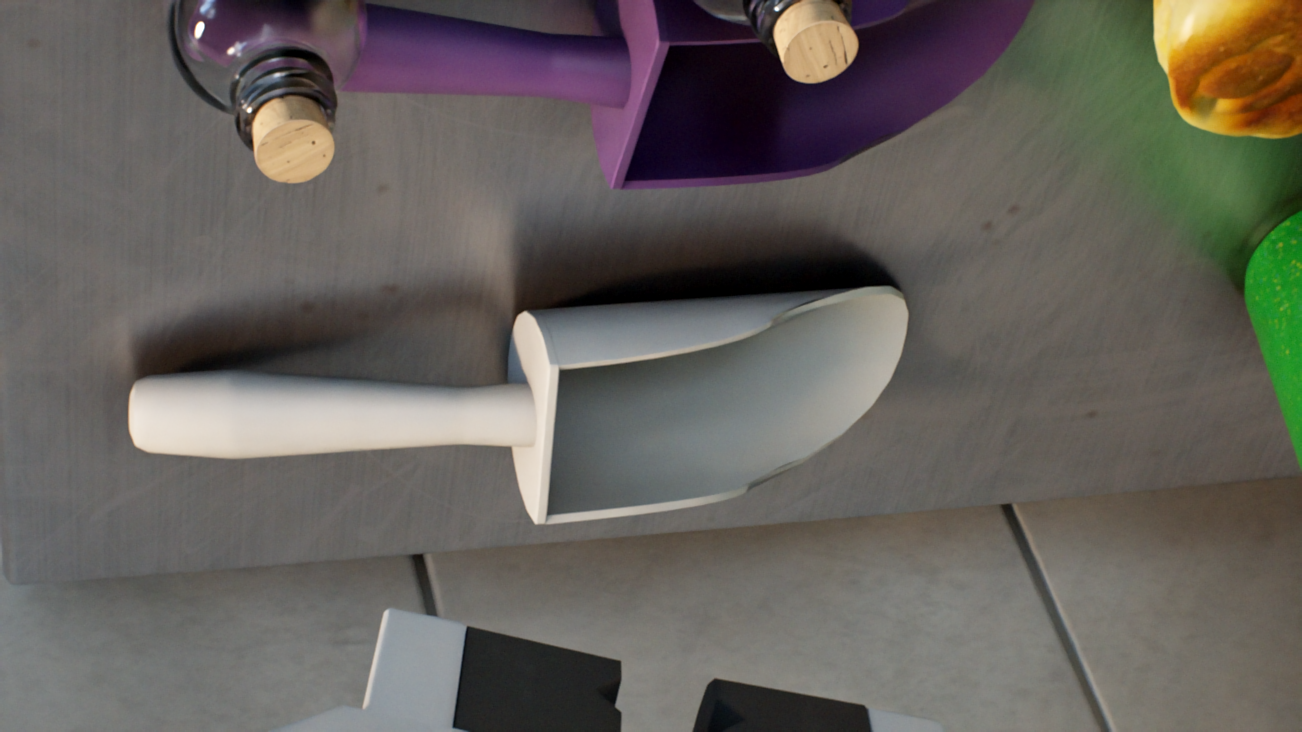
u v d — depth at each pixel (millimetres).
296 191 606
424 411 633
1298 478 882
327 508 690
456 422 634
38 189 586
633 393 676
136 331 626
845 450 726
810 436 686
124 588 768
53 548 676
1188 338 727
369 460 681
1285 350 678
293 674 754
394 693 137
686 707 768
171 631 759
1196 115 596
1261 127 606
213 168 595
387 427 631
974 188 661
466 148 609
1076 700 792
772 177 595
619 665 148
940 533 837
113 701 737
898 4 563
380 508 696
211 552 692
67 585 766
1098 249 690
